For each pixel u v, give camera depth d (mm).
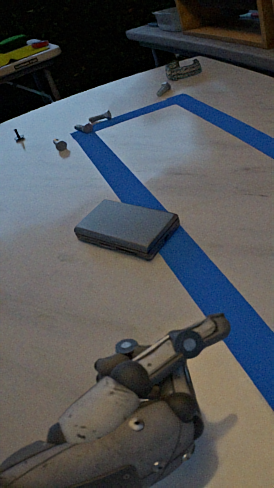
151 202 392
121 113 600
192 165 428
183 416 146
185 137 484
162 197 394
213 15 1004
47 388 256
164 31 1130
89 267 340
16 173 524
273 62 697
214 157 431
